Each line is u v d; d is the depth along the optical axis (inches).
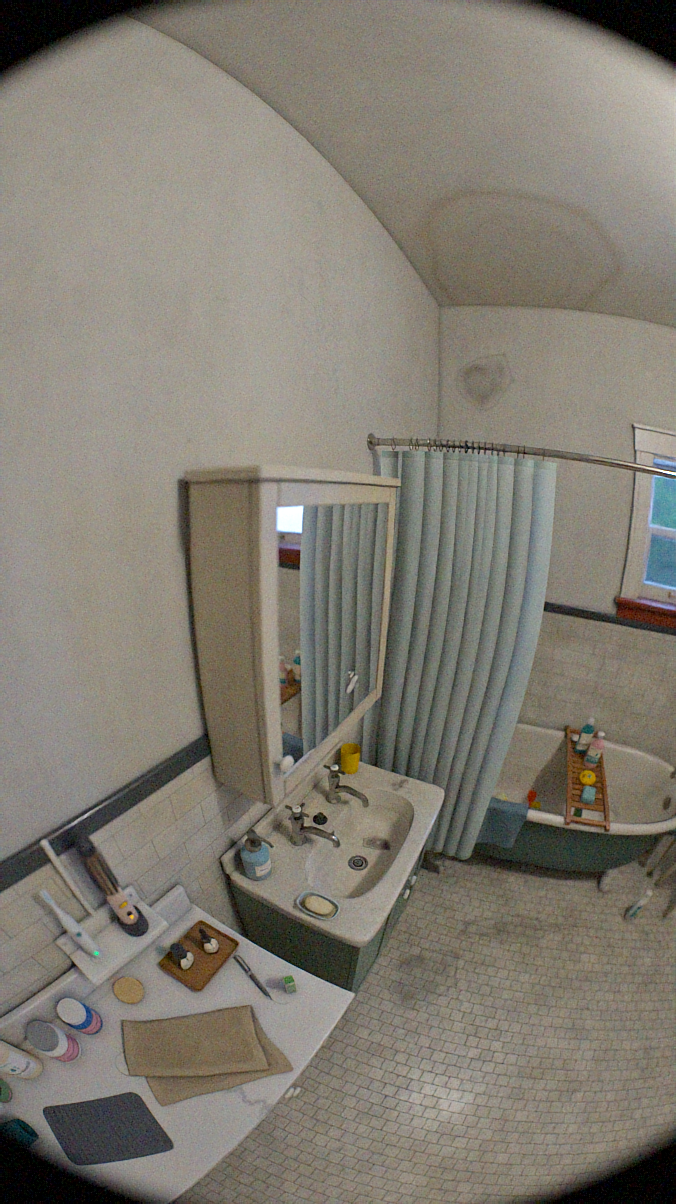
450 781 54.03
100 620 20.33
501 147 18.54
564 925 47.83
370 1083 23.56
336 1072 25.53
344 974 30.81
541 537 41.10
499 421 69.50
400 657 53.41
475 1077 22.47
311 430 36.42
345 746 51.93
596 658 70.76
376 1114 18.01
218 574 24.47
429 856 69.92
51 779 17.41
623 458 59.39
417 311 56.45
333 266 32.59
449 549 46.70
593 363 56.58
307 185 24.35
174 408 21.94
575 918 48.68
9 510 13.99
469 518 44.66
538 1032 27.85
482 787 51.73
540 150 17.07
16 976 10.90
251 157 17.35
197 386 23.06
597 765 62.00
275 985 21.12
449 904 57.48
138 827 23.49
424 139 19.82
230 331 23.99
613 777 68.07
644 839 46.66
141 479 21.18
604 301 46.93
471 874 64.21
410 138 19.96
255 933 36.78
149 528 22.57
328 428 39.08
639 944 37.74
